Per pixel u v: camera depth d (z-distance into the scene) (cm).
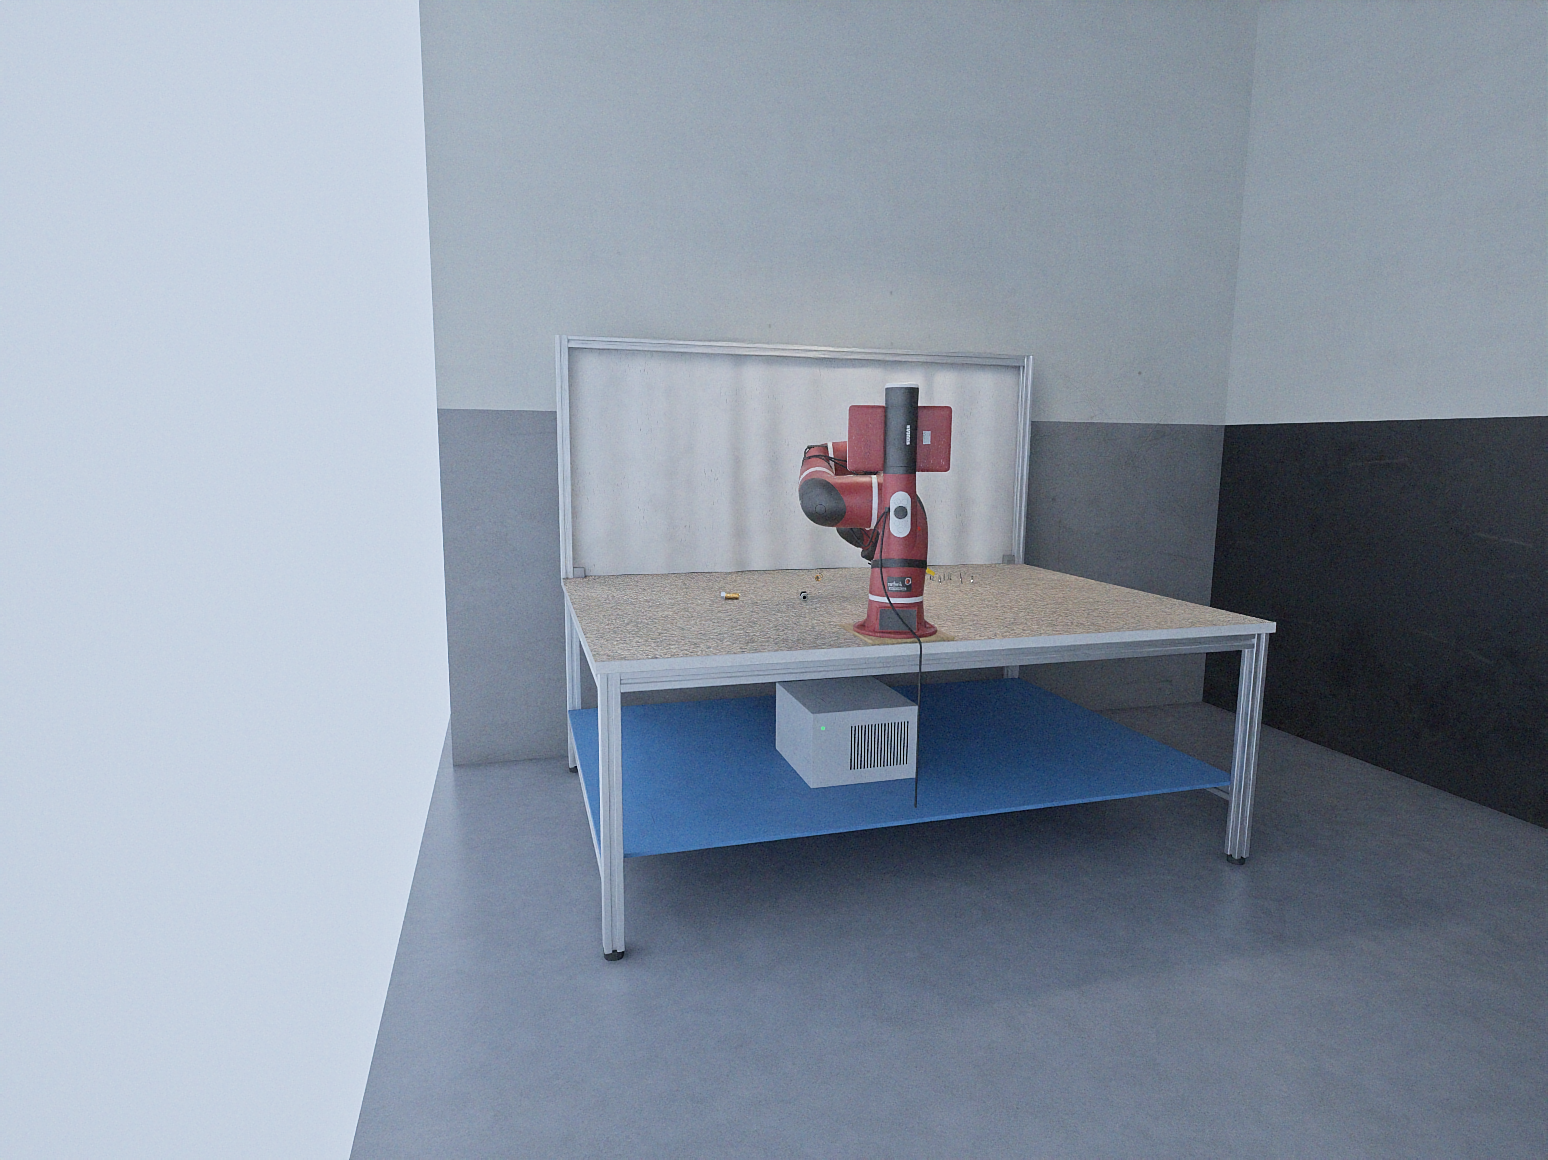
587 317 317.4
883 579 217.1
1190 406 395.1
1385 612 330.2
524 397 315.2
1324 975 200.7
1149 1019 184.5
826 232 337.5
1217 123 378.7
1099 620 244.2
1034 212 360.6
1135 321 381.1
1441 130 305.0
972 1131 153.7
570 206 310.6
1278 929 219.8
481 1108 157.9
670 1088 163.3
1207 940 214.6
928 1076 167.1
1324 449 352.8
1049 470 379.5
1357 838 272.3
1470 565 300.3
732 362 322.3
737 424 326.4
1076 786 249.3
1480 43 292.0
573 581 304.6
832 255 339.5
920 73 339.2
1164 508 398.9
